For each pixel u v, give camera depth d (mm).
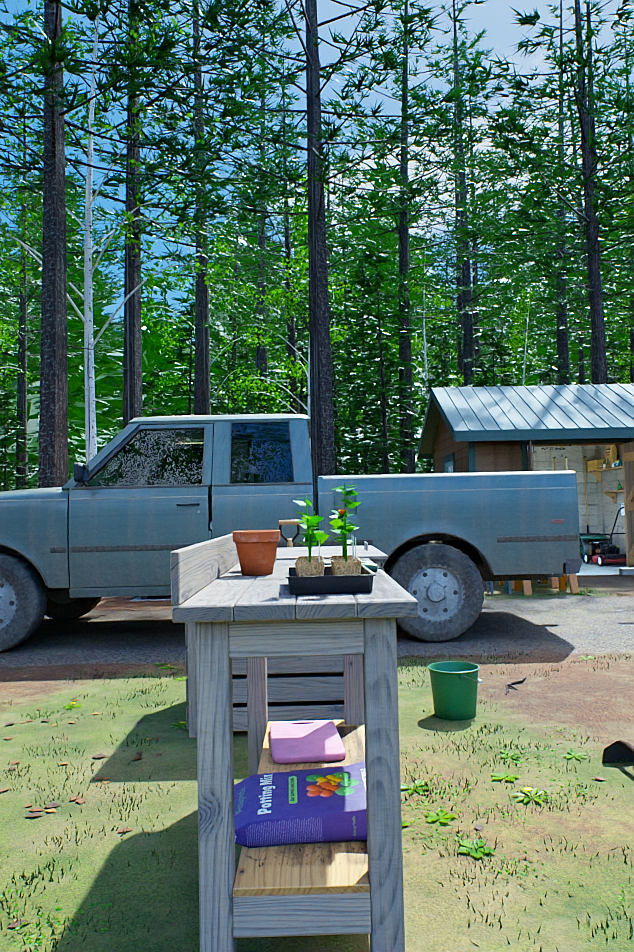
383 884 1642
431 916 1899
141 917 1903
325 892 1641
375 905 1639
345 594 1766
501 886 2041
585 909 1916
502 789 2738
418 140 16670
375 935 1636
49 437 10094
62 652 5675
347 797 1908
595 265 16376
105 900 2015
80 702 4149
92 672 4931
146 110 16951
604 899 1962
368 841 1669
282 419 5974
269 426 6328
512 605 7758
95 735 3522
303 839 1844
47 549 5695
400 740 3342
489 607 7645
